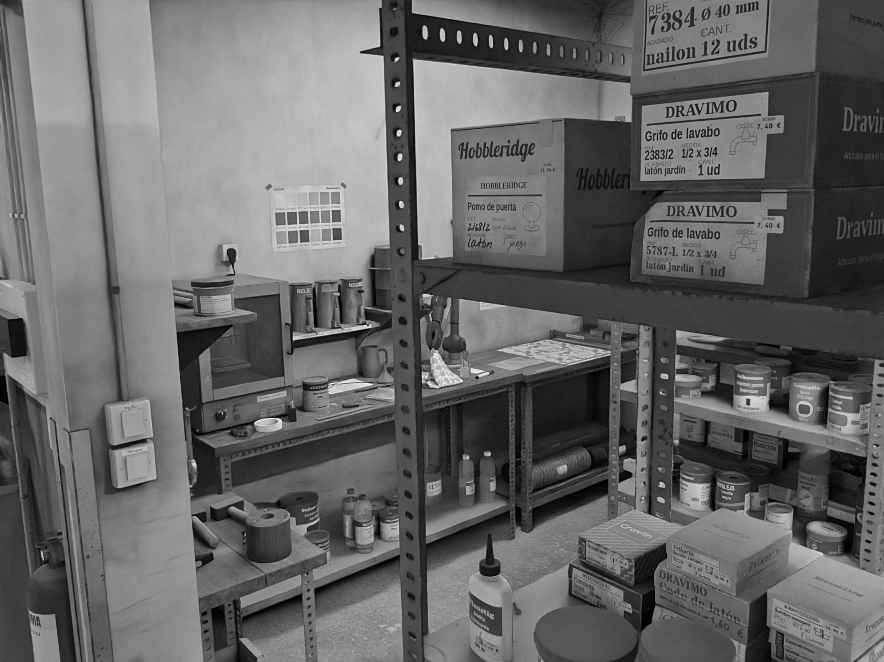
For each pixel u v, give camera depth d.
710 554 0.853
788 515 2.155
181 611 1.899
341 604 3.428
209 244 3.347
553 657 0.771
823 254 0.541
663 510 1.225
